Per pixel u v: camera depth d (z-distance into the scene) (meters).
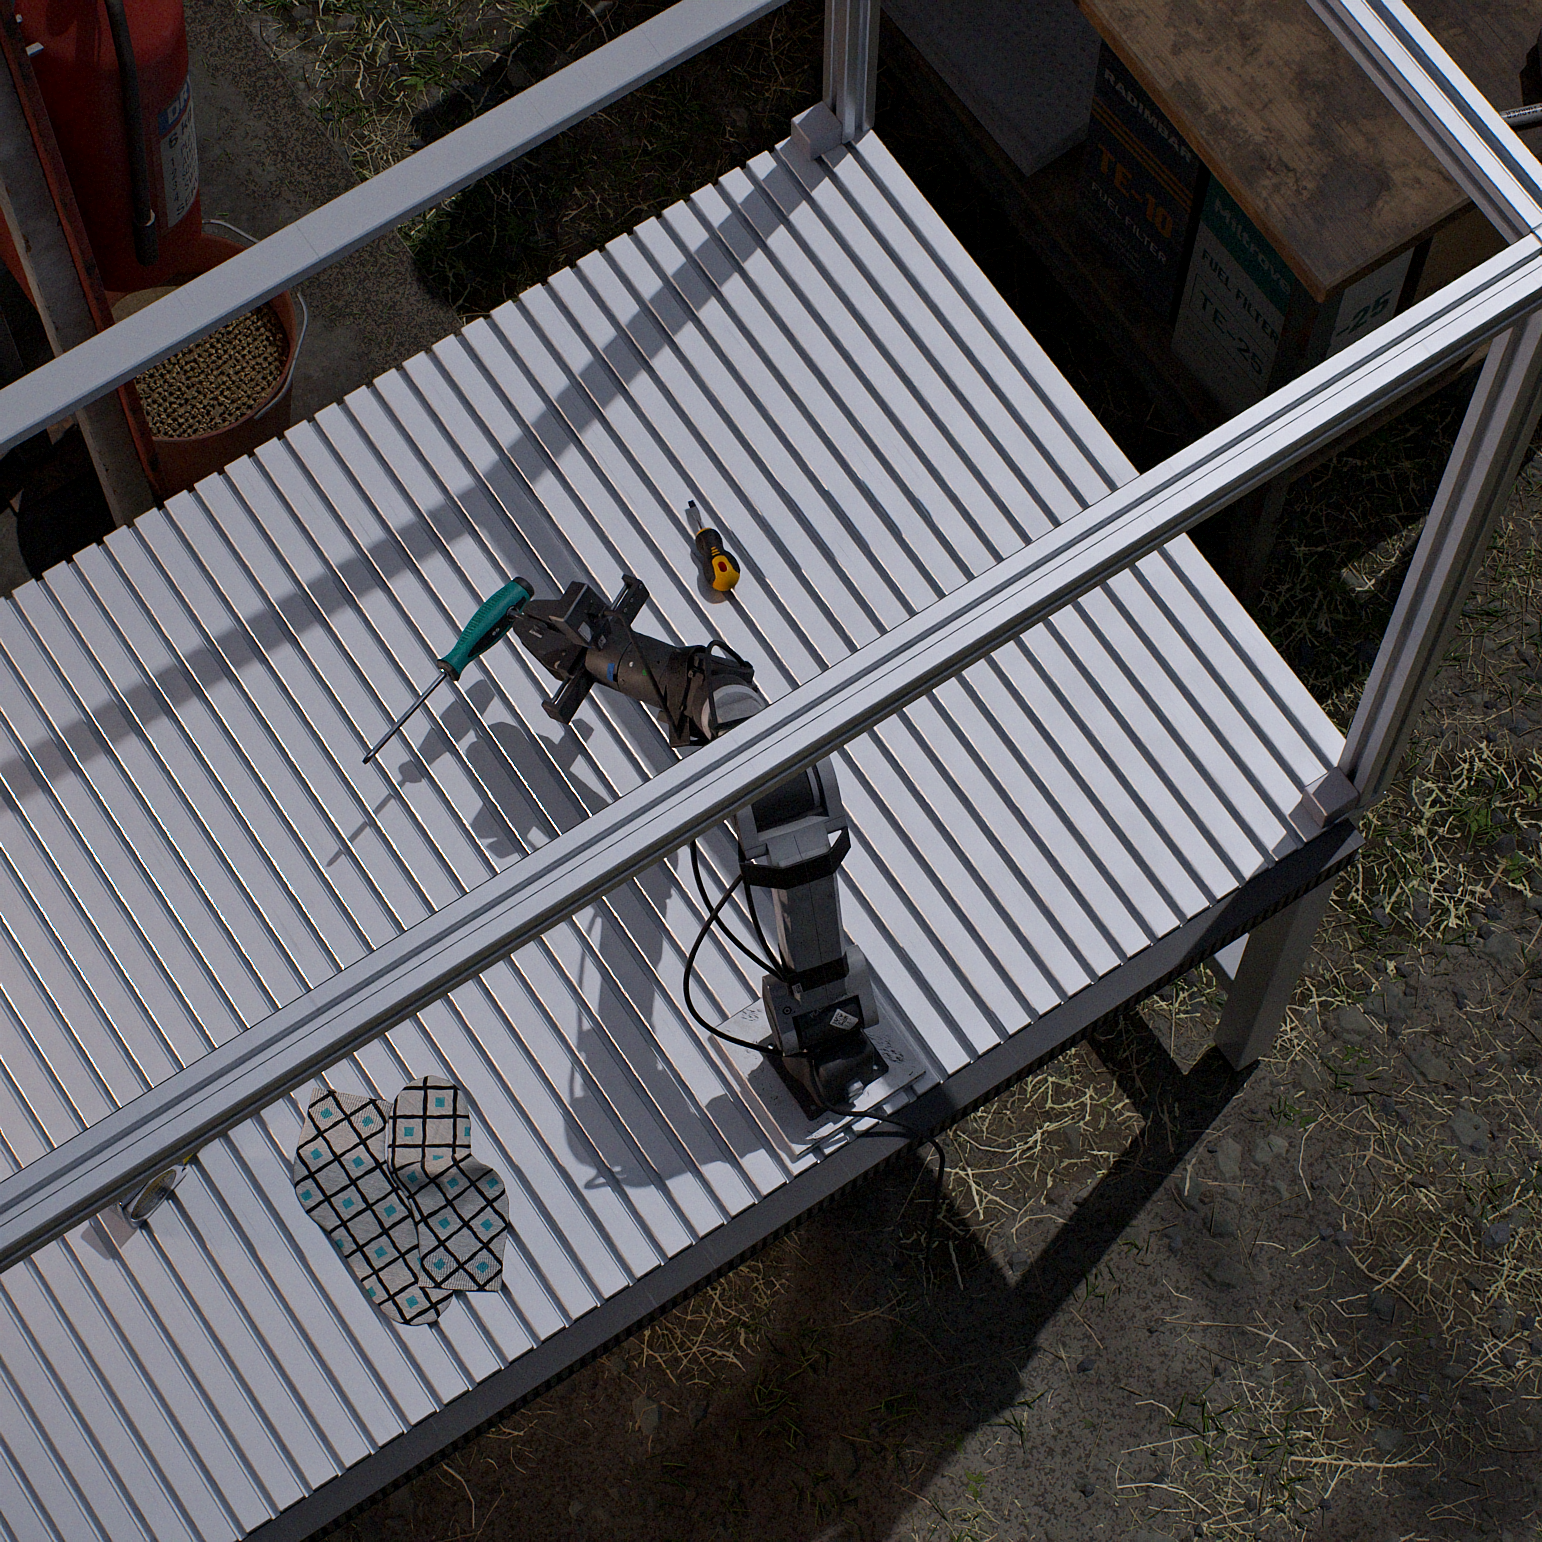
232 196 4.807
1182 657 3.671
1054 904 3.578
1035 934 3.567
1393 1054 4.394
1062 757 3.646
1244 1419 4.237
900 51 4.590
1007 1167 4.344
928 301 3.829
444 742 3.651
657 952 3.560
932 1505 4.201
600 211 4.806
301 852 3.609
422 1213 3.456
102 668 3.675
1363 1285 4.293
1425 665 3.341
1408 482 4.666
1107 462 3.749
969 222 4.800
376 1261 3.447
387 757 3.632
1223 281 4.181
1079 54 4.503
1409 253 4.131
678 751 3.635
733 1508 4.200
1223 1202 4.329
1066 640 3.679
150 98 3.498
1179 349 4.394
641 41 2.716
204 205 4.802
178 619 3.685
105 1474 3.379
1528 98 3.880
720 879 3.593
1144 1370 4.257
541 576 3.704
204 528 3.721
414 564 3.718
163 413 4.481
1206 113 3.873
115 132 3.520
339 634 3.679
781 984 3.343
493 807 3.626
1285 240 3.821
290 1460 3.395
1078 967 3.555
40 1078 3.513
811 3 4.920
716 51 4.893
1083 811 3.612
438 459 3.749
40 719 3.659
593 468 3.759
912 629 2.564
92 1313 3.432
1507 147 2.703
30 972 3.564
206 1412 3.399
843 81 3.777
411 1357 3.429
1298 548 4.630
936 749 3.636
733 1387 4.250
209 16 4.906
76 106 3.484
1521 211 2.684
